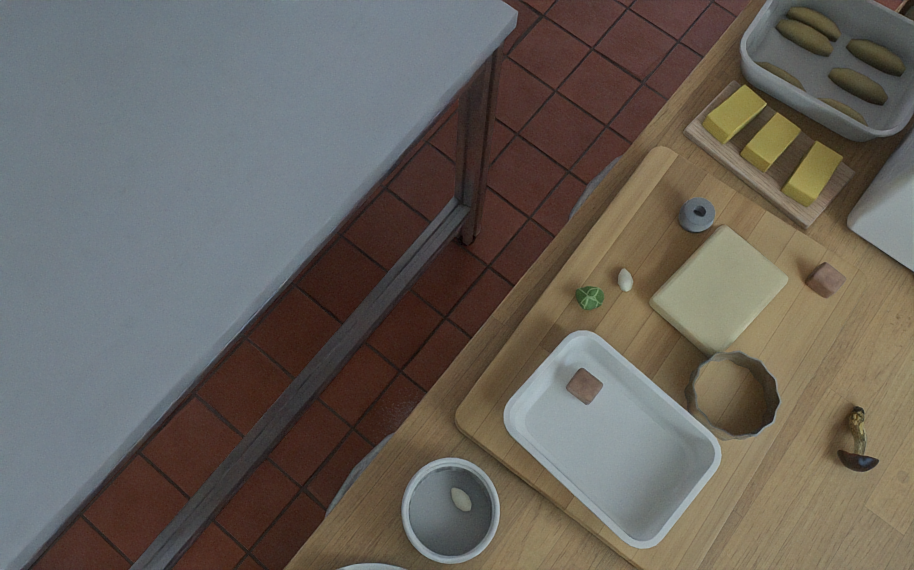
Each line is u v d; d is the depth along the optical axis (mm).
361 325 1525
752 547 761
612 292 811
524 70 1990
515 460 752
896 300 847
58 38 1066
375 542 753
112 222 981
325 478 1646
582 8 2053
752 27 904
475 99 1250
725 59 943
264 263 968
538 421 763
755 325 803
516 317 831
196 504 1410
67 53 1058
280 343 1739
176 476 1641
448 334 1755
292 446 1666
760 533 765
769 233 837
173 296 951
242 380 1710
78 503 898
